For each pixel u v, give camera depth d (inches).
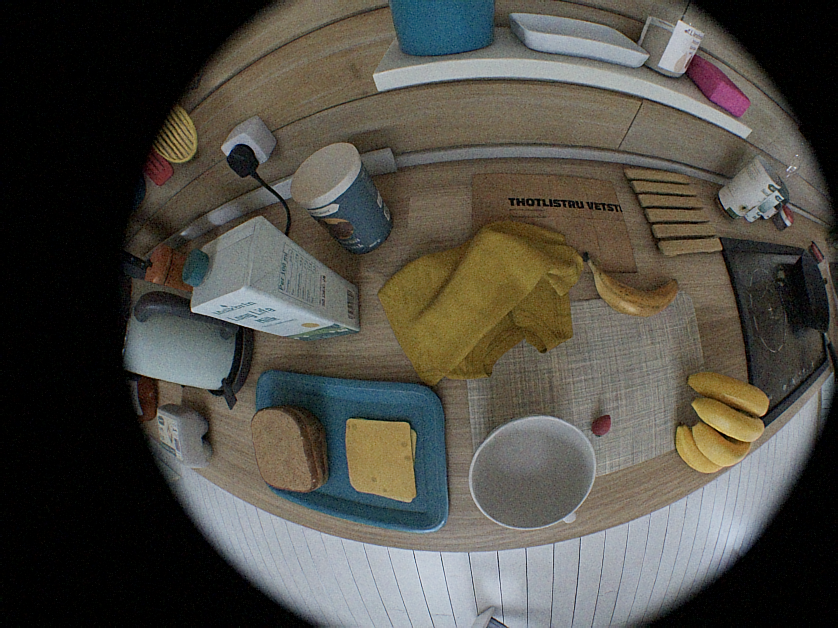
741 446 6.96
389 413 10.40
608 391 10.63
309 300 7.70
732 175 13.58
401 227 13.18
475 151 13.94
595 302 11.83
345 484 9.28
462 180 14.04
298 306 7.01
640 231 13.08
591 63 5.39
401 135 12.24
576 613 23.54
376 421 10.08
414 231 13.09
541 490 8.44
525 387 10.80
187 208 11.00
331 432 10.05
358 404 10.49
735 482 29.90
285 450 7.90
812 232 14.41
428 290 11.64
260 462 7.56
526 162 14.46
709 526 27.30
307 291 7.65
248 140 7.75
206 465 7.89
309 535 29.61
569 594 26.00
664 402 10.31
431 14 3.88
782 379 9.76
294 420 8.33
